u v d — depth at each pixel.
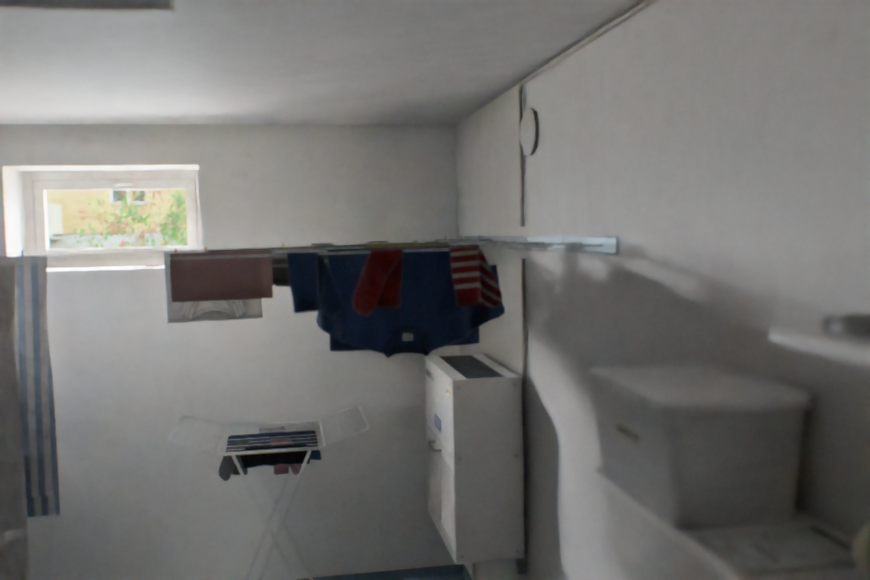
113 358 4.076
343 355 4.275
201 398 4.162
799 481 1.475
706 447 1.372
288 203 4.179
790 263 1.481
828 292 1.379
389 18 2.140
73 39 2.293
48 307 4.008
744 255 1.628
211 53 2.505
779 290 1.516
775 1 1.500
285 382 4.231
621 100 2.192
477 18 2.159
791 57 1.458
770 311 1.547
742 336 1.645
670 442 1.372
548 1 2.012
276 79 2.946
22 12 2.010
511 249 3.309
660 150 1.975
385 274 2.236
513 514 3.131
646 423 1.452
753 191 1.590
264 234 4.167
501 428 3.101
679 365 1.738
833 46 1.347
